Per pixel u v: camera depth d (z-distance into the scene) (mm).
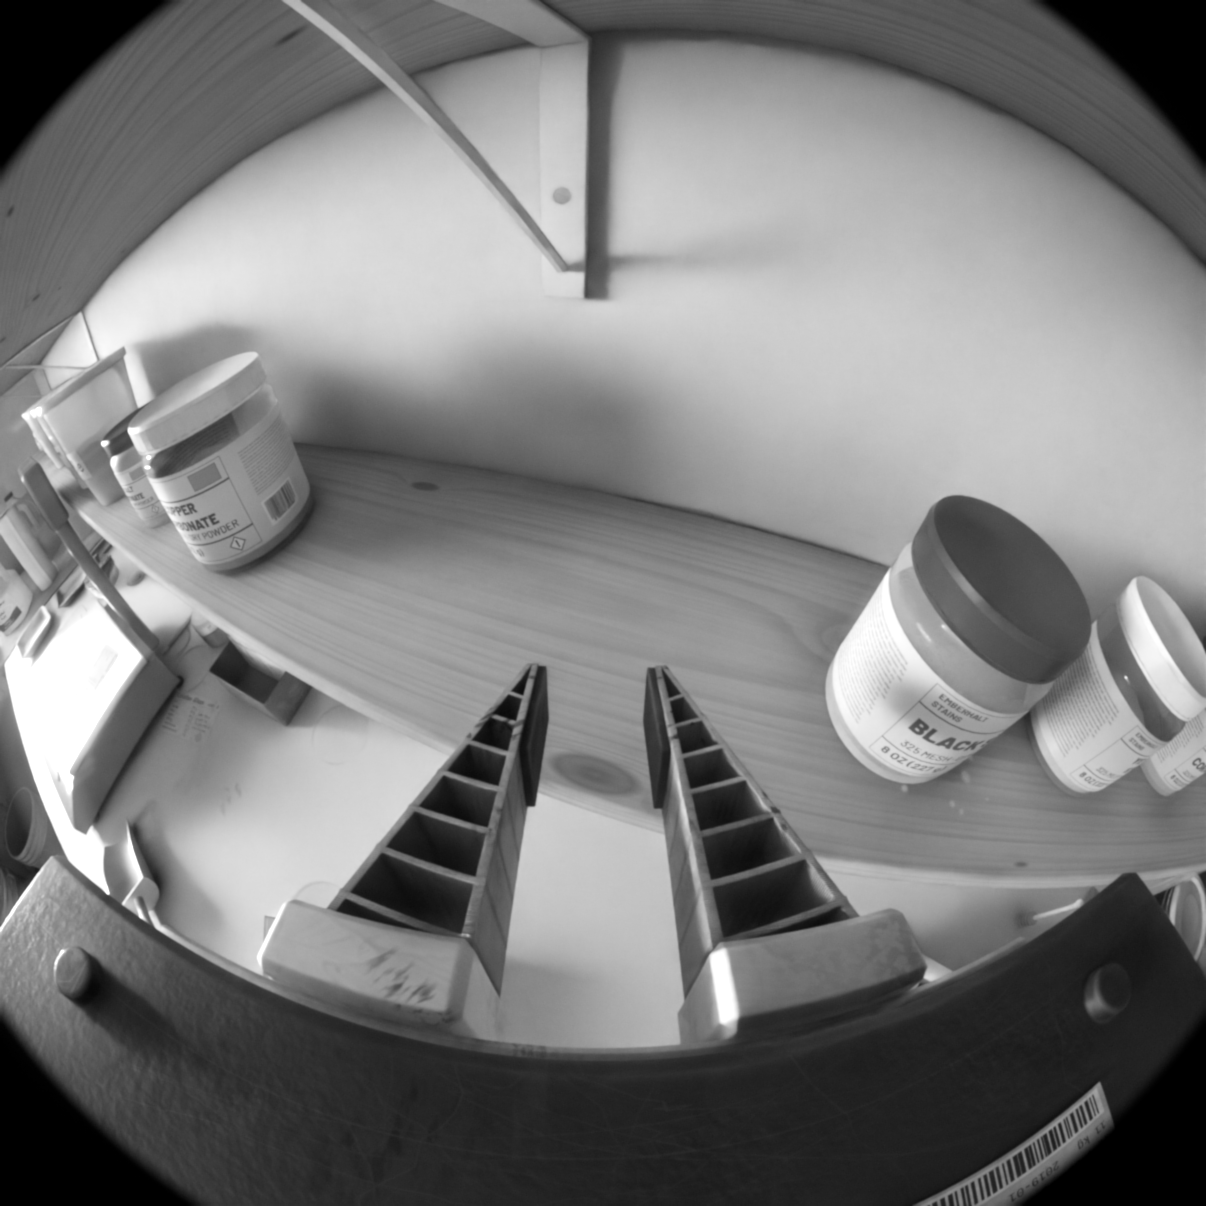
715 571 216
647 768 150
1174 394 77
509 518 240
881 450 185
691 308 171
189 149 75
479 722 87
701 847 59
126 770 390
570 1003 310
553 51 89
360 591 201
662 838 430
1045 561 102
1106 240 60
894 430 175
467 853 64
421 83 106
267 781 433
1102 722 103
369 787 449
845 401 176
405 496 254
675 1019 298
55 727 306
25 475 212
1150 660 82
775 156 110
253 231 178
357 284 202
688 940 55
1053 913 252
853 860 124
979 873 111
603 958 343
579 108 110
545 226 155
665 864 411
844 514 217
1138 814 103
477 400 243
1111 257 64
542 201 146
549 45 86
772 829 64
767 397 190
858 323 149
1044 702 141
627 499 253
